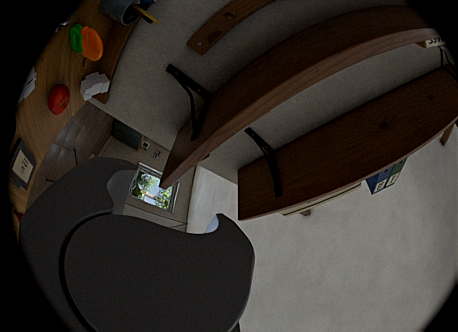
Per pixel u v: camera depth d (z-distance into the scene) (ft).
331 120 1.279
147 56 0.662
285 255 4.383
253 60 0.818
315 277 3.292
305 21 0.515
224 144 1.607
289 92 0.444
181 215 10.031
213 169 2.019
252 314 3.739
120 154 7.507
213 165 1.939
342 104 1.103
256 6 0.430
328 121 1.307
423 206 1.611
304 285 3.363
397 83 0.671
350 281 2.475
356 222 3.253
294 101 1.142
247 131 1.431
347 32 0.272
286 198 1.312
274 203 1.381
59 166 1.775
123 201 0.224
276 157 1.624
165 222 4.876
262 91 0.473
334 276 2.911
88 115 2.882
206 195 9.673
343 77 0.857
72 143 2.392
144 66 0.728
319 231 3.996
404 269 1.355
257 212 1.475
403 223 2.044
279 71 0.464
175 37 0.599
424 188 1.720
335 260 3.169
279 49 0.609
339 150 1.108
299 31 0.598
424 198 1.646
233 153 1.745
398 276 1.398
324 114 1.236
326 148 1.215
